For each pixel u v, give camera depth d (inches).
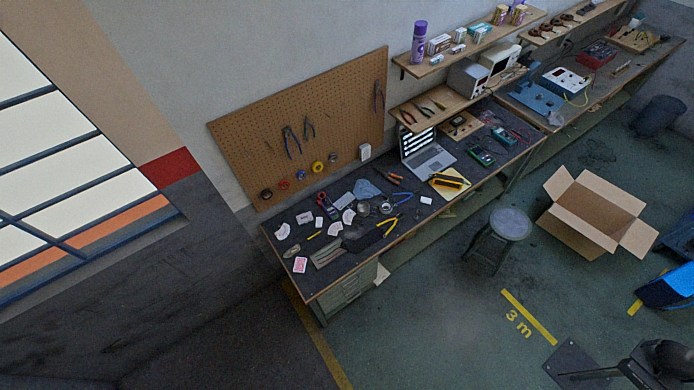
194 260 71.42
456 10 65.66
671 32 118.87
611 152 128.56
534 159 118.23
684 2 112.06
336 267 68.72
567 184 102.87
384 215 75.97
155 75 40.51
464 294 97.60
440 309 95.29
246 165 59.75
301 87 54.76
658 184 118.23
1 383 59.31
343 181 82.72
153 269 65.42
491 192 110.30
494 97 101.05
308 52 51.64
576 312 92.89
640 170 122.48
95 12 32.94
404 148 82.58
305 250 71.48
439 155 85.58
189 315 86.73
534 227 110.08
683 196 114.61
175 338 90.95
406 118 73.65
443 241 108.57
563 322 91.45
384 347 89.85
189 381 87.03
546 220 106.33
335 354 89.38
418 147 85.63
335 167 77.82
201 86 45.05
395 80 69.64
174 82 42.49
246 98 50.72
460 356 87.58
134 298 68.16
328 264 69.22
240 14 41.51
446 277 101.05
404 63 62.60
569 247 105.06
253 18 42.84
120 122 41.91
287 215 77.28
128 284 64.07
